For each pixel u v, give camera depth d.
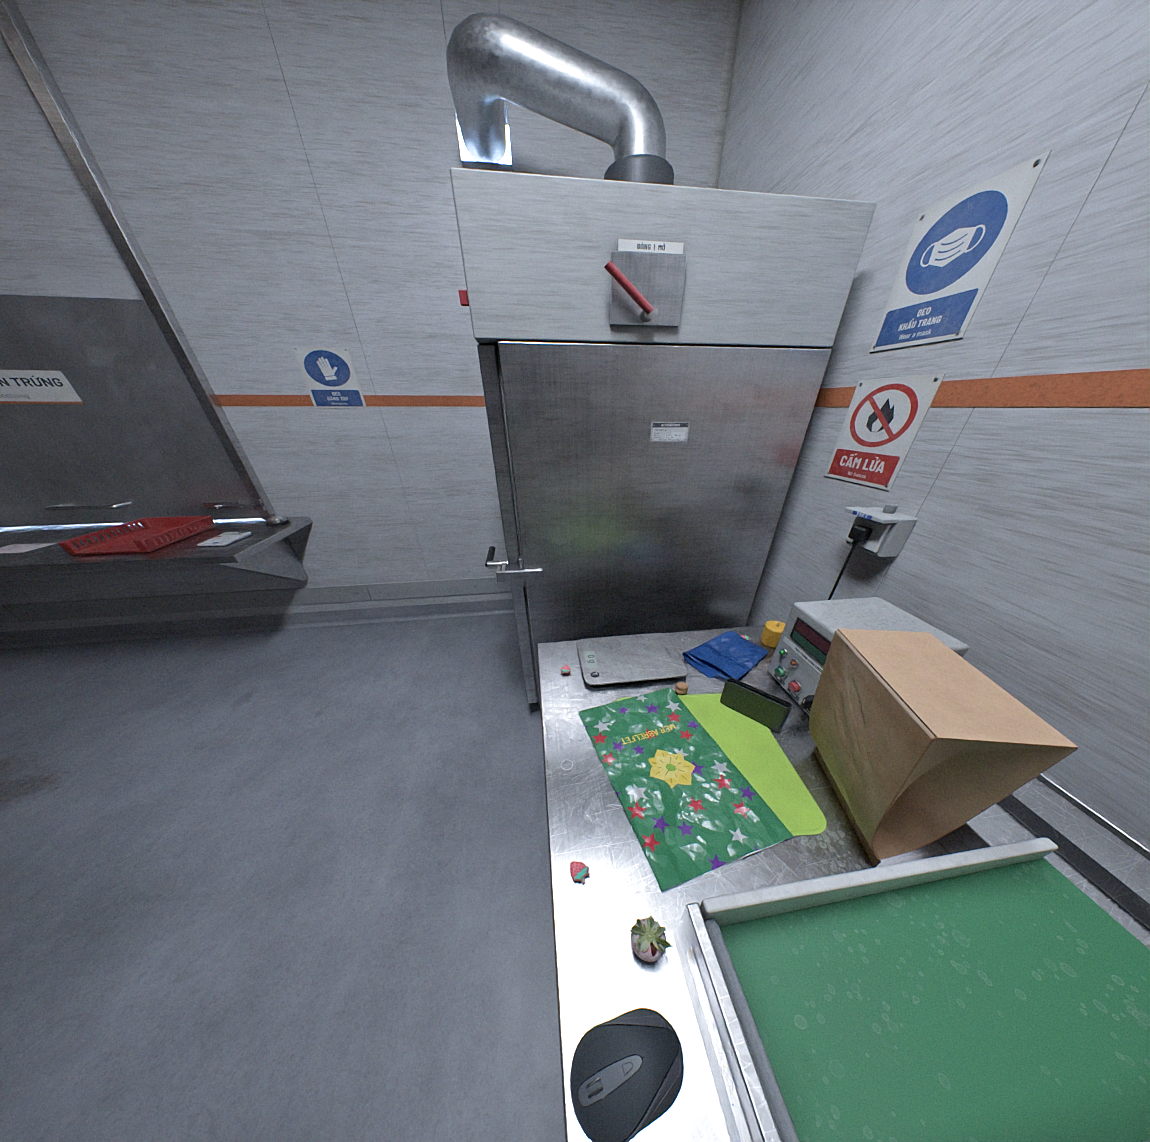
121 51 1.047
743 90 1.181
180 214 1.230
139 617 2.006
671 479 0.967
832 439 0.958
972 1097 0.277
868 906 0.382
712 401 0.873
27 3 0.987
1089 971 0.330
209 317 1.380
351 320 1.442
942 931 0.361
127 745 1.407
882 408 0.814
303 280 1.360
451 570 2.114
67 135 1.083
